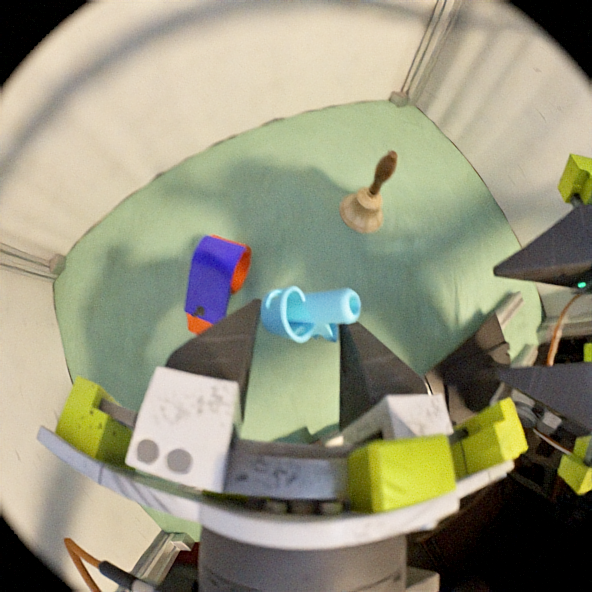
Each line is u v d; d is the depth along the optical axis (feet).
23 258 0.745
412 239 1.204
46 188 0.623
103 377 1.065
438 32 0.504
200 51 0.555
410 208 1.233
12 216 0.488
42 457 0.439
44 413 0.652
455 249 1.204
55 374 0.907
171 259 1.171
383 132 1.326
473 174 1.307
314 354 1.114
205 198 1.224
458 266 1.189
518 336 1.133
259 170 1.252
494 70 0.486
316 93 1.179
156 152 1.062
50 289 1.107
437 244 1.205
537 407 0.455
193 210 1.213
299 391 1.088
